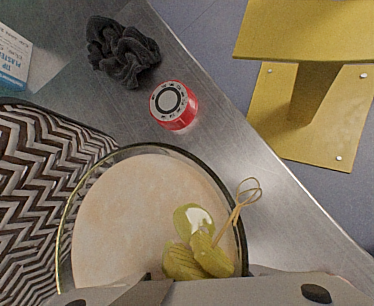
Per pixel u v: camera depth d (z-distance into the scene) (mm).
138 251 135
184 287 74
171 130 303
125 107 339
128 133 328
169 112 281
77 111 370
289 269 230
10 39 446
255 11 489
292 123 1098
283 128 1108
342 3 434
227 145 274
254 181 256
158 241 132
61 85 394
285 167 248
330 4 440
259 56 468
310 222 231
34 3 499
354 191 981
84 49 390
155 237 133
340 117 1036
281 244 236
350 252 218
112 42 328
